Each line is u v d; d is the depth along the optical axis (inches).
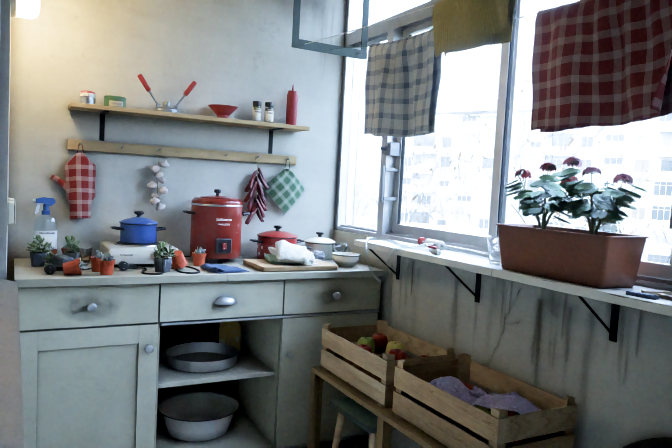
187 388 114.79
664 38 50.41
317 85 122.77
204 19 110.82
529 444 66.08
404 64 75.86
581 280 63.07
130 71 105.46
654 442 61.70
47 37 98.92
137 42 105.62
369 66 83.27
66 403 85.78
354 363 93.69
